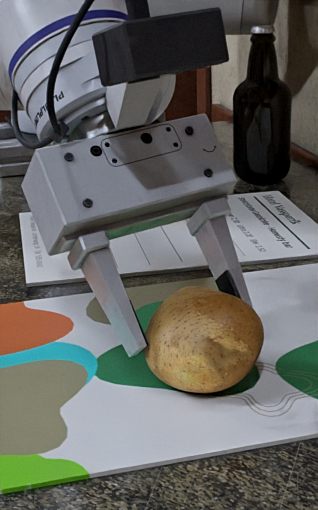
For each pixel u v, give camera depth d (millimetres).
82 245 543
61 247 557
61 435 506
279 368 575
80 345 618
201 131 596
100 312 672
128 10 494
